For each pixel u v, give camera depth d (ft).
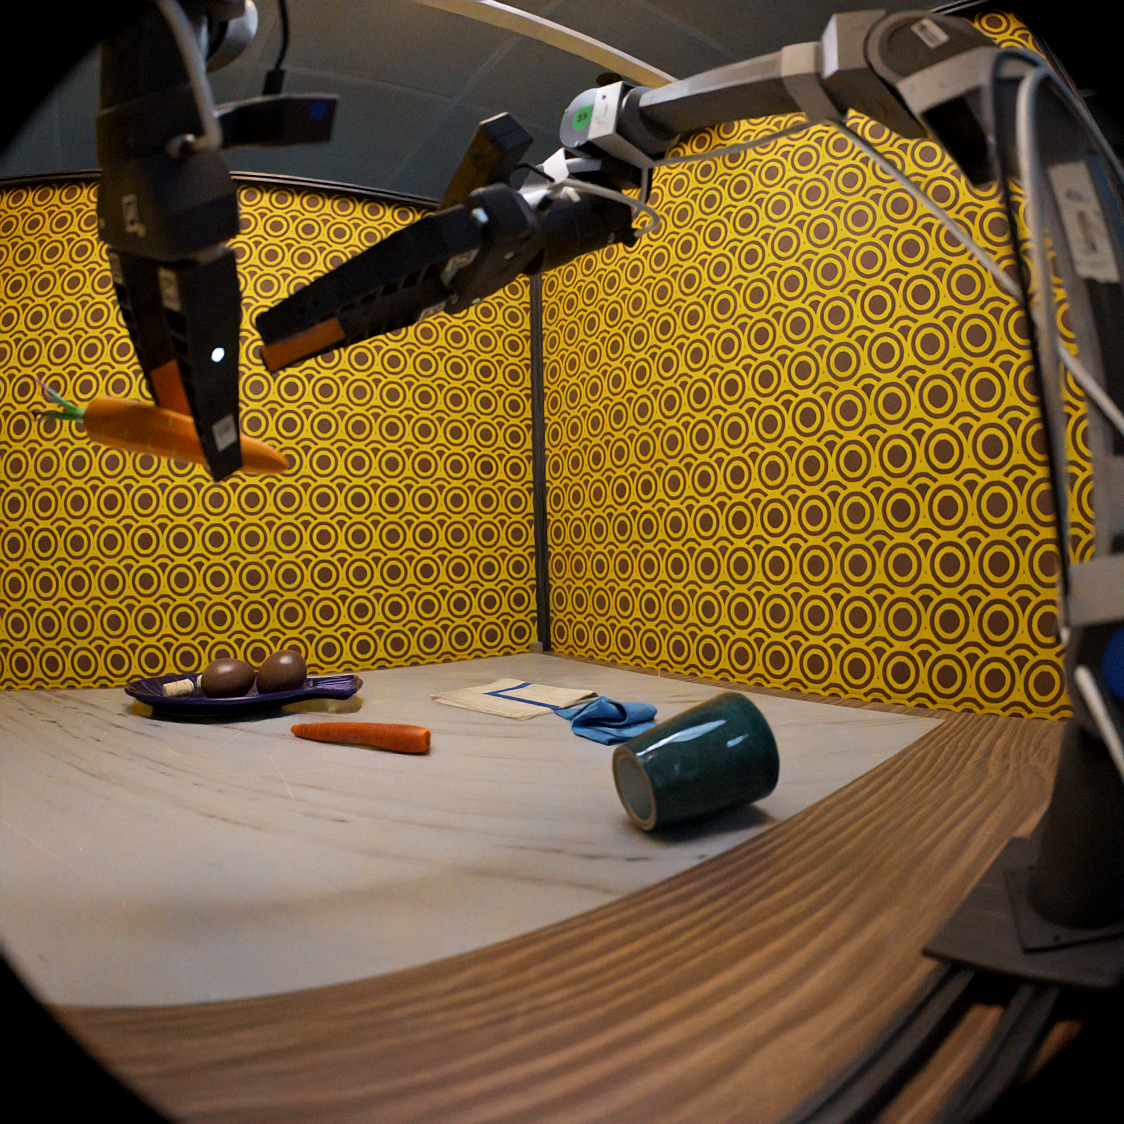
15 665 2.286
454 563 3.886
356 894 1.035
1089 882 0.520
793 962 0.781
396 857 1.215
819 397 2.520
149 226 0.640
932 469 2.112
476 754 1.978
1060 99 0.487
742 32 3.602
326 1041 0.595
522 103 4.753
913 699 2.184
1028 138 0.376
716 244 2.916
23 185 2.056
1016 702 1.816
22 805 1.072
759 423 2.795
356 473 3.527
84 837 1.023
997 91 0.324
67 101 2.853
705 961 0.822
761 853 1.189
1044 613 1.740
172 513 2.894
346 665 3.470
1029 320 0.370
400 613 3.675
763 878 1.078
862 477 2.374
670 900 1.033
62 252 2.350
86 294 2.493
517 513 4.149
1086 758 0.570
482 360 4.007
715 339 2.978
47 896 0.730
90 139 3.564
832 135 2.255
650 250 3.311
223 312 0.794
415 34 3.595
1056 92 0.476
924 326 2.074
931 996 0.549
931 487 2.120
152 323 0.936
